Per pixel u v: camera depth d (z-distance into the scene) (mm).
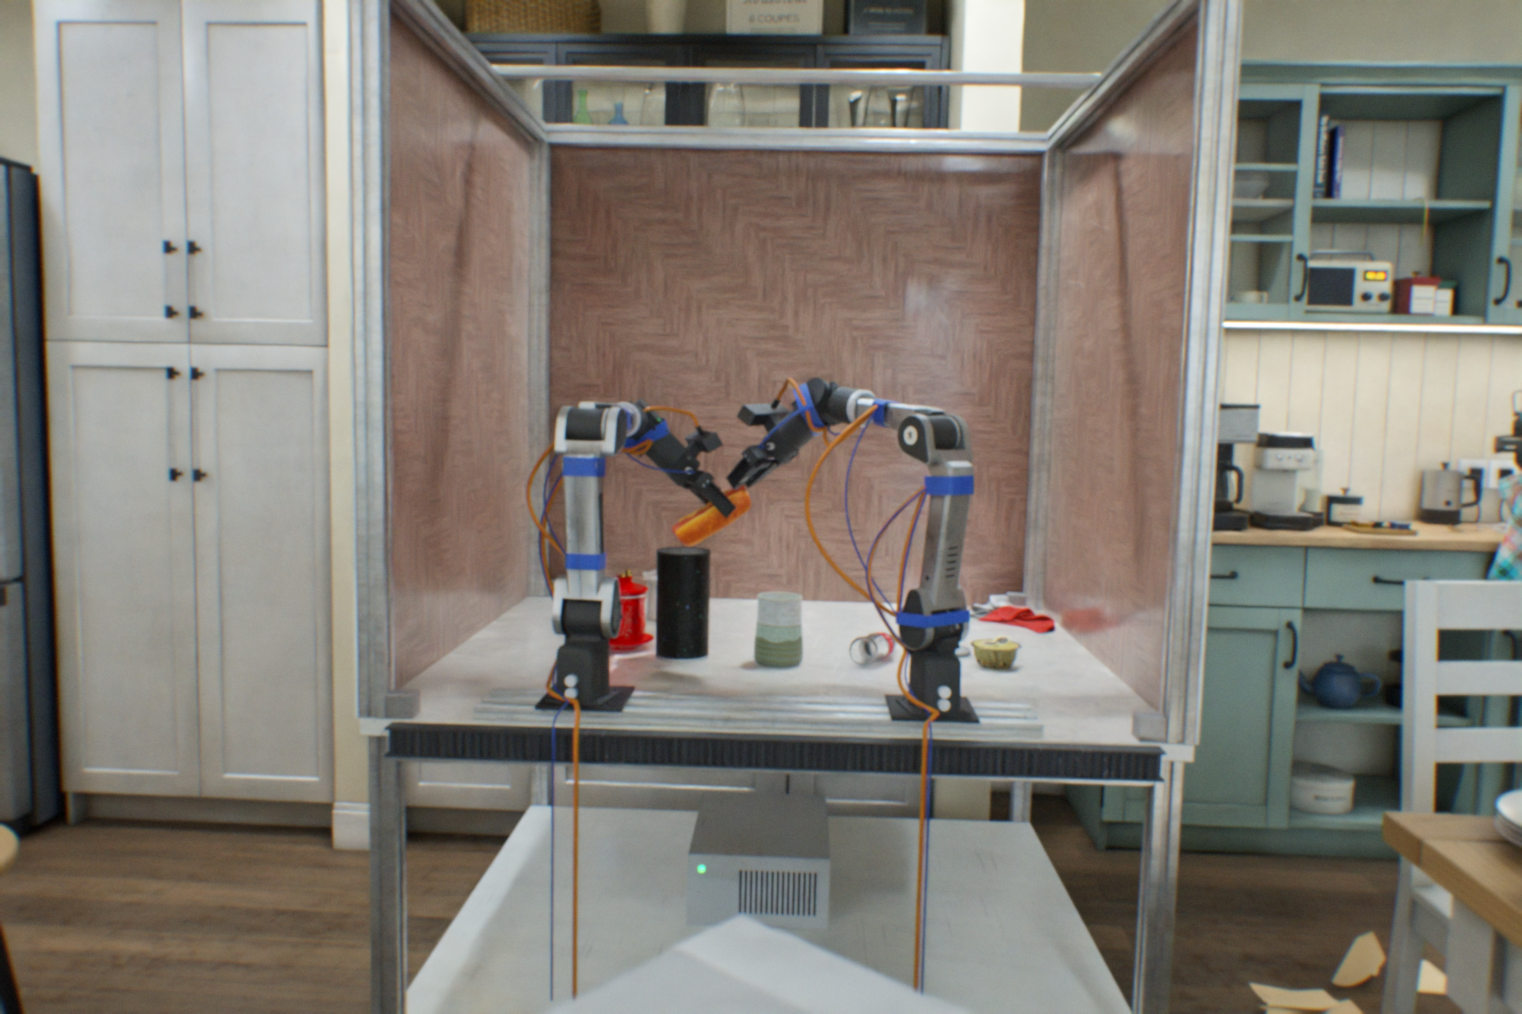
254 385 2947
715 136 2557
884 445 2641
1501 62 2926
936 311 2608
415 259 1834
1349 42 3288
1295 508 3132
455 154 2028
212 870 2833
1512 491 2905
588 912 2148
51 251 2937
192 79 2875
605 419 1648
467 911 2140
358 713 1645
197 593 3001
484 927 2078
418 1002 1818
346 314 2860
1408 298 3074
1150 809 1641
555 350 2645
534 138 2548
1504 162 2973
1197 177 1543
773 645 2007
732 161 2591
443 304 1982
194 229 2911
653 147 2592
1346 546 2931
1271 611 2983
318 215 2889
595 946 2016
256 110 2880
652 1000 649
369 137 1575
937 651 1643
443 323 1985
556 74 2161
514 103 2274
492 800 3009
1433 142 3272
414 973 2355
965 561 2660
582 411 1662
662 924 2106
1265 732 3022
